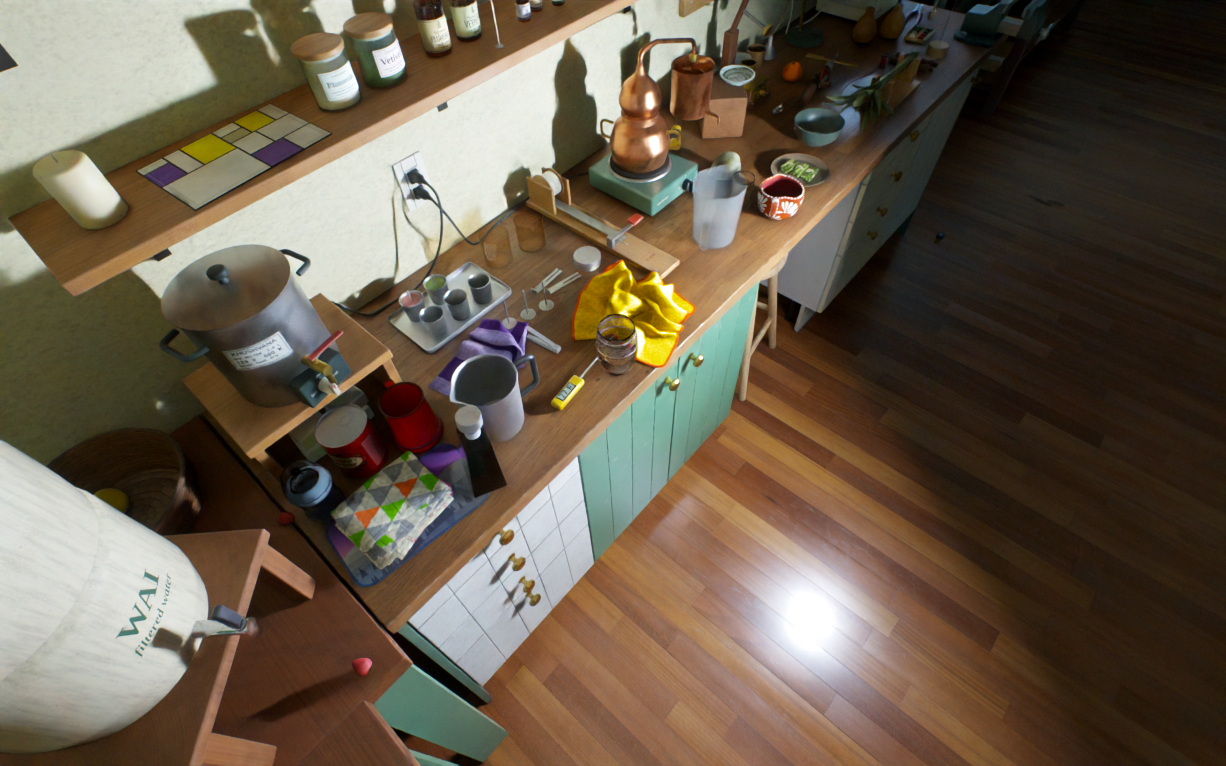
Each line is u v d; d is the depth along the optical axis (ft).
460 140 4.227
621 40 4.926
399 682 2.962
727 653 5.552
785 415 7.113
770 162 5.196
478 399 3.670
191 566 2.354
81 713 1.914
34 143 2.553
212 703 2.219
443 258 4.605
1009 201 9.349
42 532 1.681
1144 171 9.669
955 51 6.264
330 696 2.775
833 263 6.824
